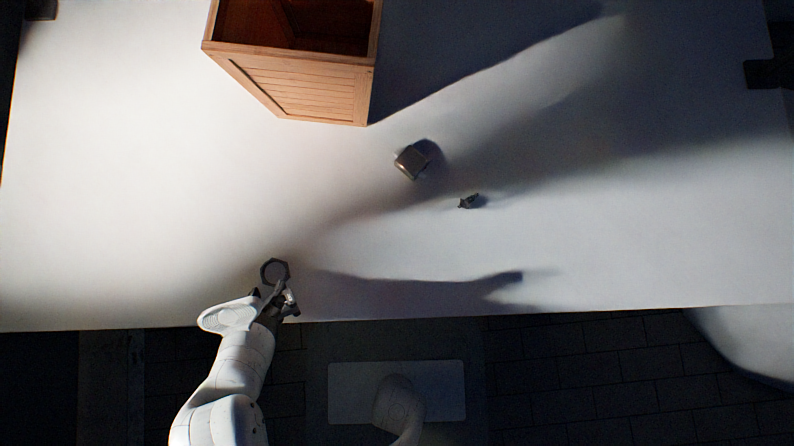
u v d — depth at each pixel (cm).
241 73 78.9
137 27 106.2
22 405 136.8
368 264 96.1
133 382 162.5
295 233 97.3
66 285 95.0
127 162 100.1
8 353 133.7
